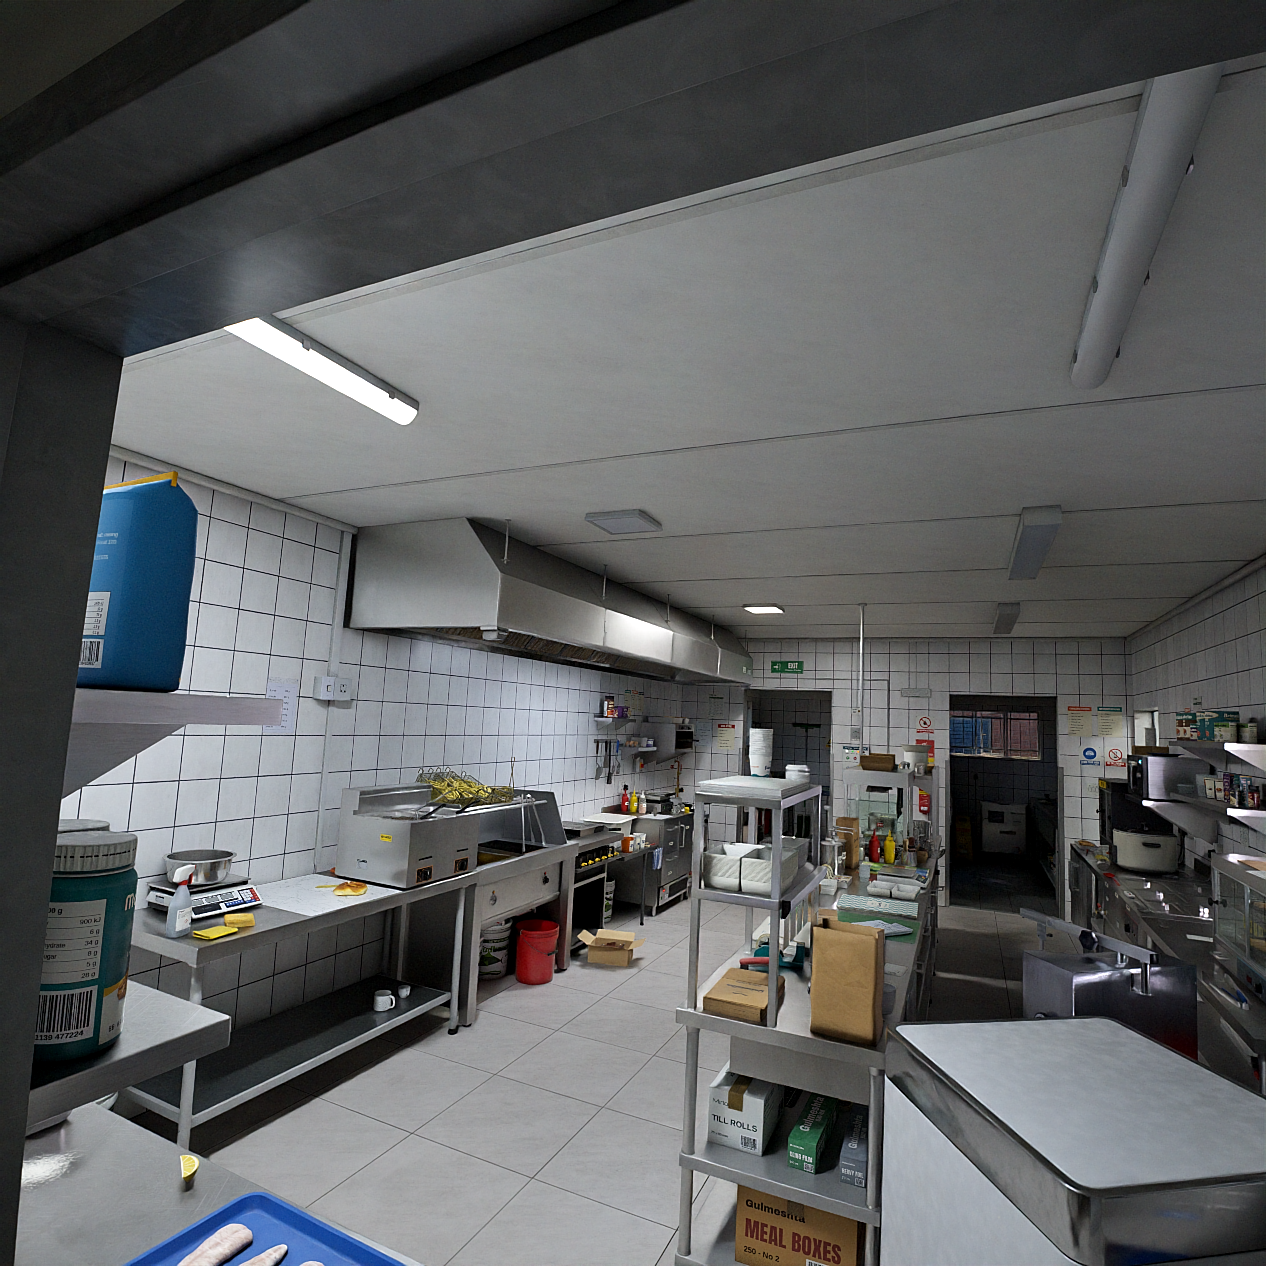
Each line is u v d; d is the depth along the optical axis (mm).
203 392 2359
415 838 3626
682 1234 2155
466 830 3999
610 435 2585
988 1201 1438
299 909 3124
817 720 11748
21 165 360
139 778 3008
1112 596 5027
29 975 508
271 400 2404
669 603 6293
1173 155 1108
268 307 491
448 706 4856
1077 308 1661
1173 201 1230
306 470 3126
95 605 711
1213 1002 2489
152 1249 1087
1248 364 1853
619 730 7248
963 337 1818
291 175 348
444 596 3751
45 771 521
